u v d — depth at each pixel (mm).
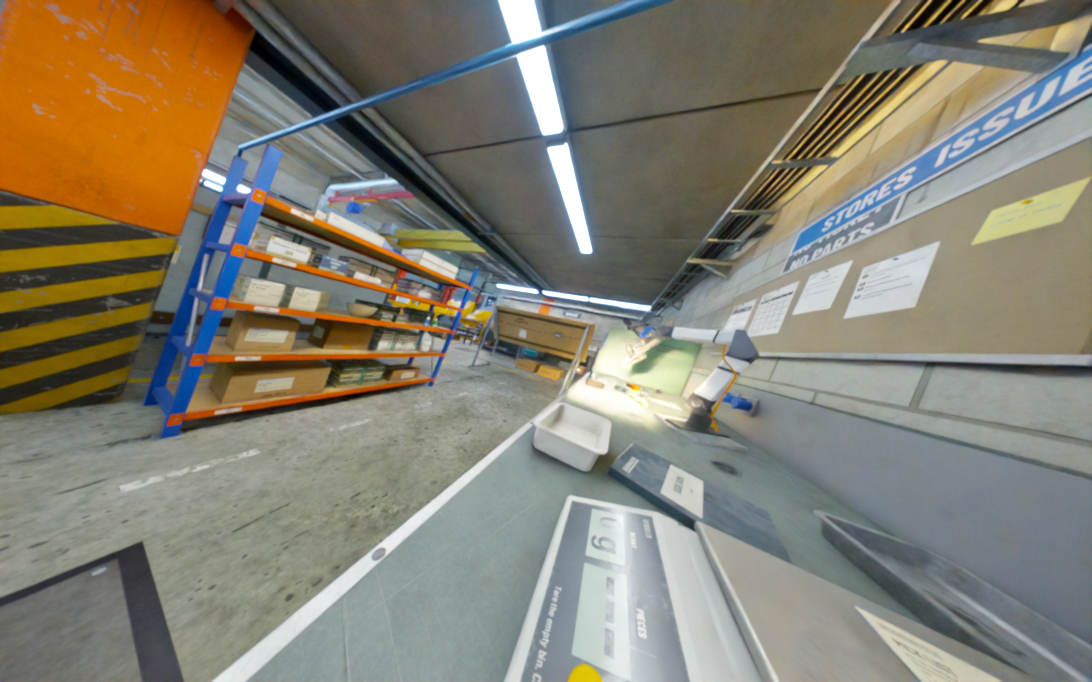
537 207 2048
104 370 1021
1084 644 194
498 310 3757
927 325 419
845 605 135
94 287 937
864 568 254
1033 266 330
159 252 1032
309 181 12324
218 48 979
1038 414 288
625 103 1029
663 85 930
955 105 547
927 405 387
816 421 543
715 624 121
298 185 12027
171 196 1008
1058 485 251
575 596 133
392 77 1162
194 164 1028
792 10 674
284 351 1242
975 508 294
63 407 971
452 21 883
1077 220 310
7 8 683
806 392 621
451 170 1807
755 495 376
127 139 889
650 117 1075
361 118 1369
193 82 959
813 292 725
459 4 830
